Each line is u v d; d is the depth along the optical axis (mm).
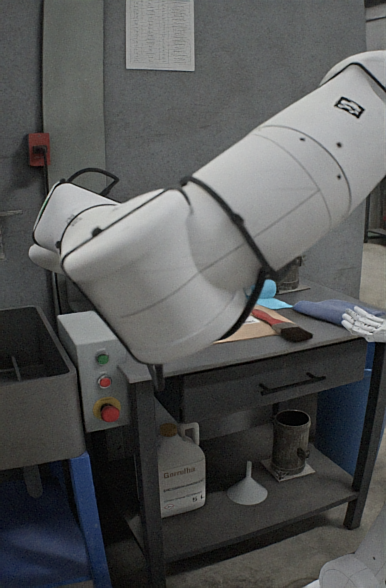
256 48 1538
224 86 1533
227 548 1448
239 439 1778
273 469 1578
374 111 365
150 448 1083
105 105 1407
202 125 1541
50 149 1361
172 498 1350
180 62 1453
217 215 305
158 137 1496
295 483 1513
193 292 306
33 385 923
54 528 1302
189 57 1459
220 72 1515
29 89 1308
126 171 1486
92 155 1413
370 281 4467
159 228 288
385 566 716
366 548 763
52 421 957
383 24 5959
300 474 1551
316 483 1507
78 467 1007
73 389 963
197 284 307
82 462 1008
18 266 1432
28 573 1114
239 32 1500
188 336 311
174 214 296
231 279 317
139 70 1415
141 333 314
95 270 290
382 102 378
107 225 322
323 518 1566
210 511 1394
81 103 1359
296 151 319
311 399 2033
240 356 1083
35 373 1362
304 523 1549
